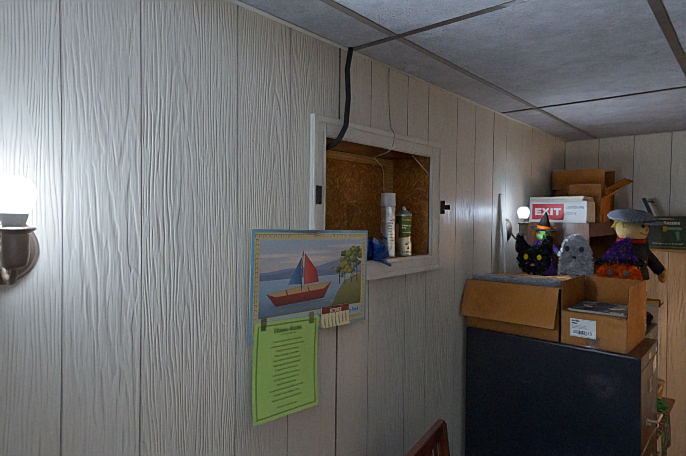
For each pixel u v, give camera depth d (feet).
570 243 7.607
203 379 3.808
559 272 7.728
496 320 6.927
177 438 3.650
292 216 4.501
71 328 3.066
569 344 6.300
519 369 6.647
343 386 5.130
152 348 3.477
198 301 3.754
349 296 5.036
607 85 6.316
